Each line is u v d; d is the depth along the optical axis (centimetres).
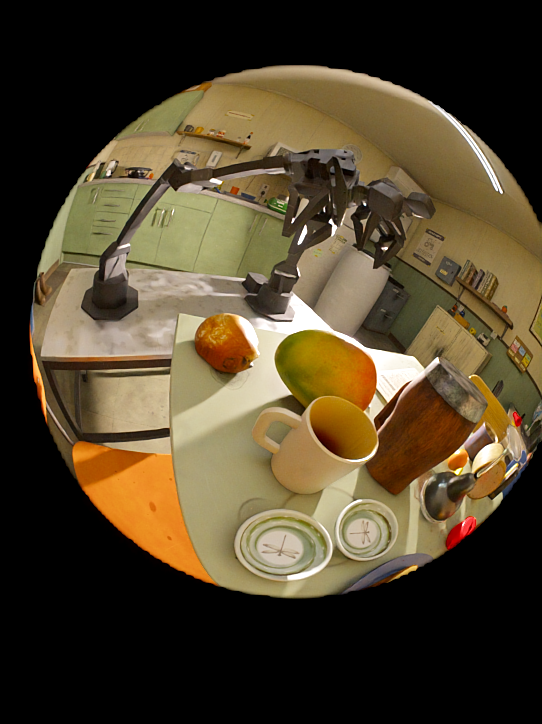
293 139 178.9
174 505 29.8
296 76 76.6
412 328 298.4
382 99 83.1
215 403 26.9
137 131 81.3
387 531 16.8
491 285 174.8
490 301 192.7
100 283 39.0
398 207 25.8
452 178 161.4
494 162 58.4
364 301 197.2
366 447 20.4
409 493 24.7
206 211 159.3
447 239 252.3
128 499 23.5
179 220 154.5
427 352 233.2
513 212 103.3
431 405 21.4
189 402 24.9
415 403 23.3
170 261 173.2
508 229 146.6
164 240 159.4
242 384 31.9
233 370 31.6
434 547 13.1
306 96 125.8
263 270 212.7
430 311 274.9
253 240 190.9
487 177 96.6
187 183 29.7
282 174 182.7
